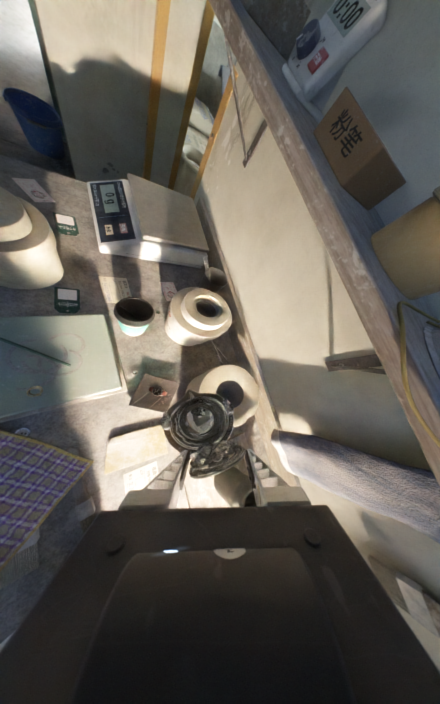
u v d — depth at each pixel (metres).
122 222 0.515
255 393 0.475
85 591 0.053
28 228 0.323
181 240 0.557
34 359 0.353
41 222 0.344
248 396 0.466
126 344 0.483
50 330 0.380
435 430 0.128
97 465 0.379
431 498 0.237
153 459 0.432
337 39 0.204
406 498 0.259
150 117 1.102
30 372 0.344
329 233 0.165
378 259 0.174
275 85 0.192
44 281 0.412
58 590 0.053
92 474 0.370
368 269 0.146
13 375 0.332
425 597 0.290
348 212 0.175
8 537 0.287
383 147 0.166
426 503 0.242
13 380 0.330
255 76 0.205
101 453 0.388
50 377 0.356
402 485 0.261
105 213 0.517
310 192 0.174
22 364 0.342
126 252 0.533
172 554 0.055
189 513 0.077
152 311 0.414
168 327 0.507
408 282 0.169
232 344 0.666
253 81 0.208
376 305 0.145
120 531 0.069
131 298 0.400
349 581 0.055
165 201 0.576
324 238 0.170
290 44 0.293
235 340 0.646
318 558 0.061
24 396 0.330
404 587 0.310
